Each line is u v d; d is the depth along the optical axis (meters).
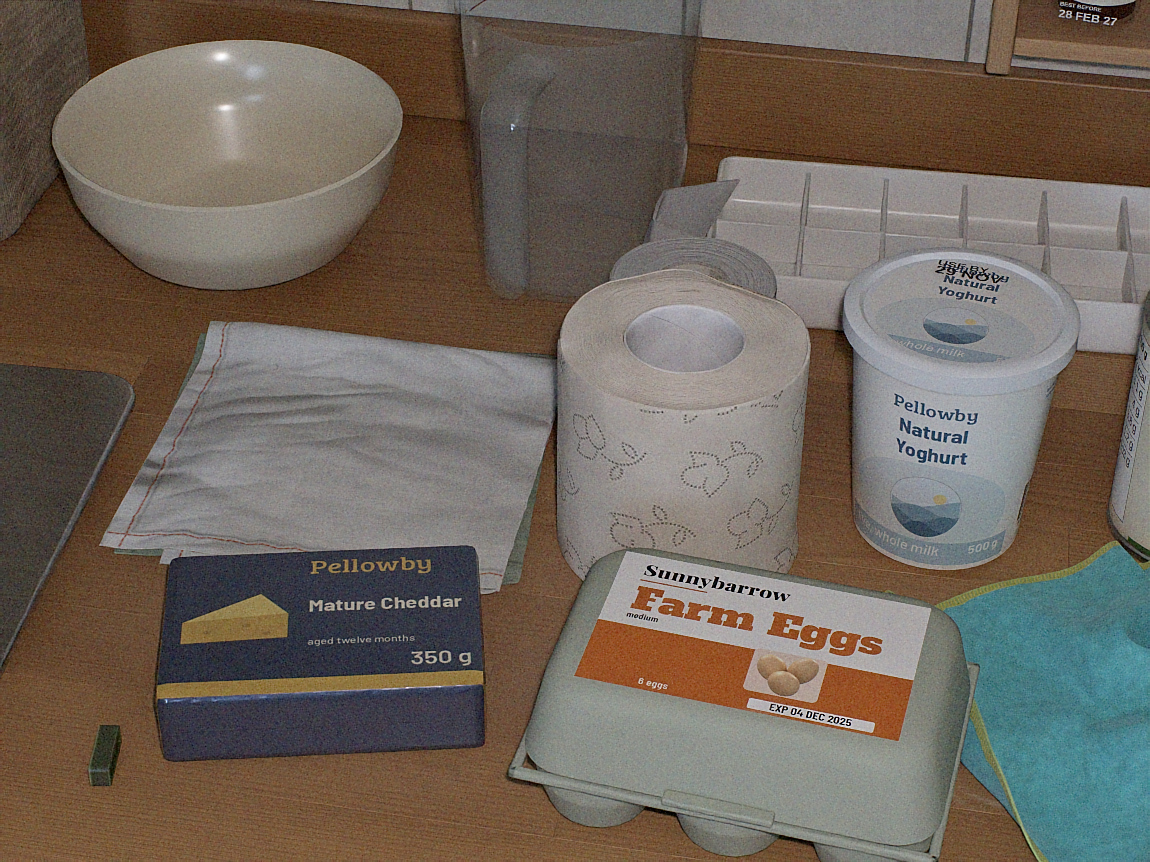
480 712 0.875
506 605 0.956
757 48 1.224
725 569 0.867
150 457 1.026
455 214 1.203
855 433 0.965
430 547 0.931
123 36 1.289
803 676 0.819
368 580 0.913
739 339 0.939
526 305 1.135
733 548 0.937
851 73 1.217
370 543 0.973
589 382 0.906
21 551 0.954
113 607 0.953
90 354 1.099
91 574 0.970
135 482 1.012
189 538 0.975
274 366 1.074
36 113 1.182
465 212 1.204
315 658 0.877
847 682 0.817
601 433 0.912
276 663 0.875
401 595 0.906
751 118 1.244
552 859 0.843
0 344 1.105
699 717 0.805
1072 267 1.139
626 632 0.837
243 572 0.917
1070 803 0.863
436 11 1.255
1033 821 0.857
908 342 0.917
